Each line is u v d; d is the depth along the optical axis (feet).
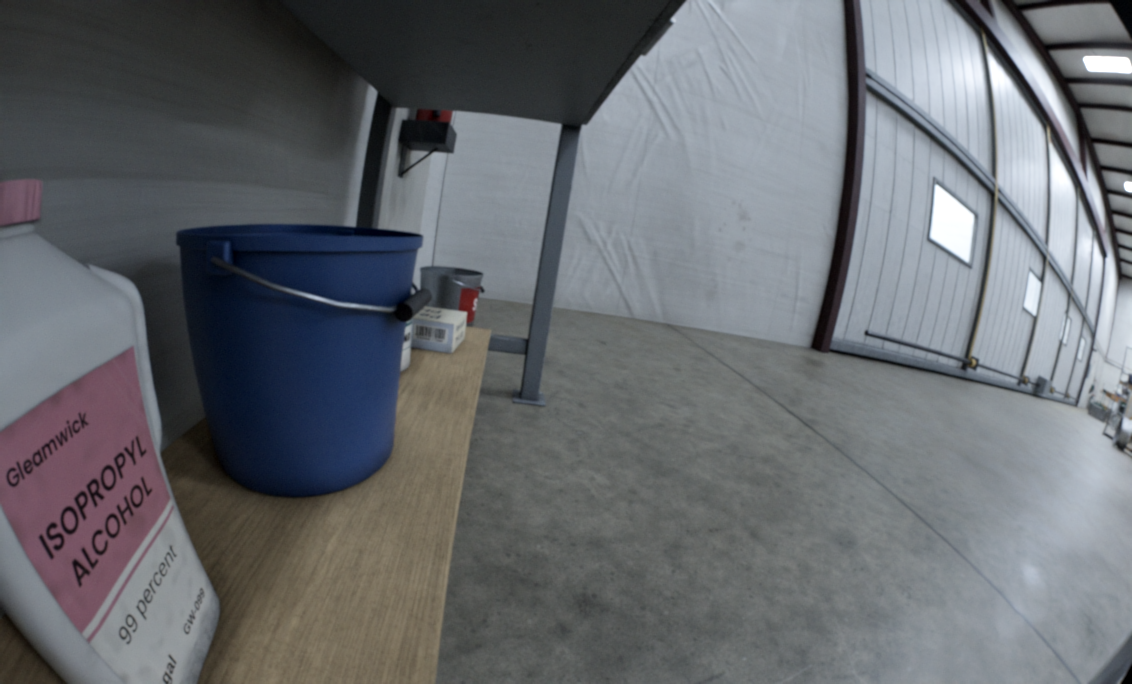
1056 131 7.010
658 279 8.576
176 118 1.002
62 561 0.184
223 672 0.461
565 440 3.110
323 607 0.746
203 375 0.916
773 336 9.253
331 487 1.147
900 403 5.623
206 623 0.516
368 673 0.615
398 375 1.383
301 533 0.956
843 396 5.473
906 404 5.624
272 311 0.867
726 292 8.799
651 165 7.821
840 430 4.038
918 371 9.739
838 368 7.547
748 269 8.677
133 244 0.976
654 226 8.223
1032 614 0.873
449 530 1.138
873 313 9.457
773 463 3.122
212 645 0.507
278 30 1.426
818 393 5.415
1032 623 0.806
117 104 0.641
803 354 8.317
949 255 9.196
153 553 0.407
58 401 0.235
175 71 0.868
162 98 0.868
